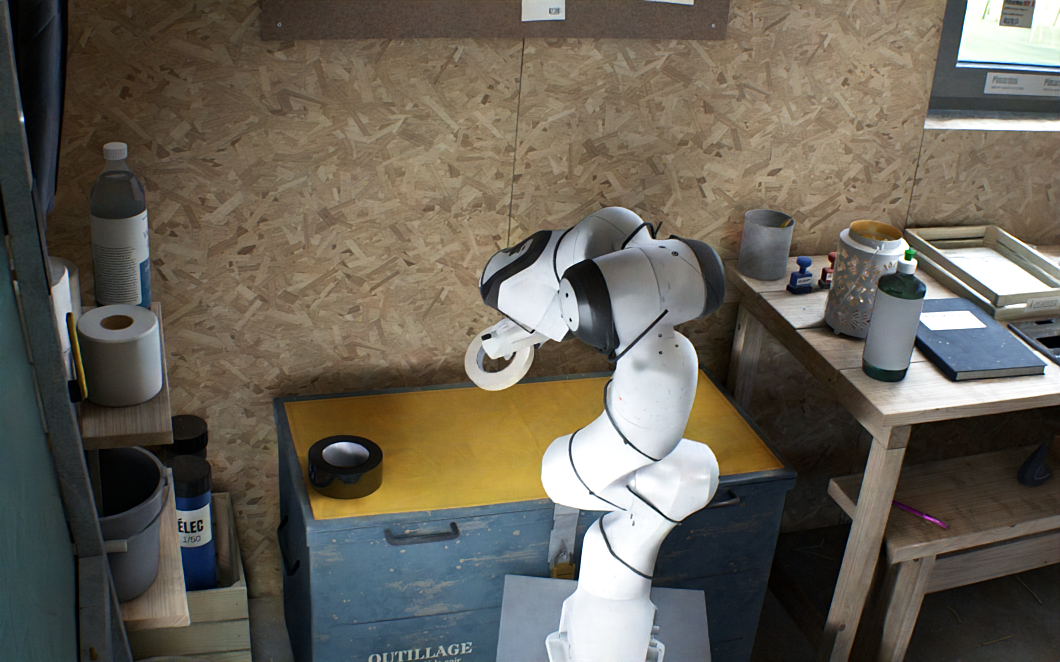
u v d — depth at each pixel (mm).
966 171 2709
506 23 2230
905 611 2365
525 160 2382
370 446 2092
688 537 2211
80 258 2201
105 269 1715
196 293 2302
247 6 2092
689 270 1576
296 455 2138
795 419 2878
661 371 1562
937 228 2725
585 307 1547
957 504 2393
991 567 2552
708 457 1782
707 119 2458
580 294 1548
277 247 2311
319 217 2309
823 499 3025
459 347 2524
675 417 1615
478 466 2153
